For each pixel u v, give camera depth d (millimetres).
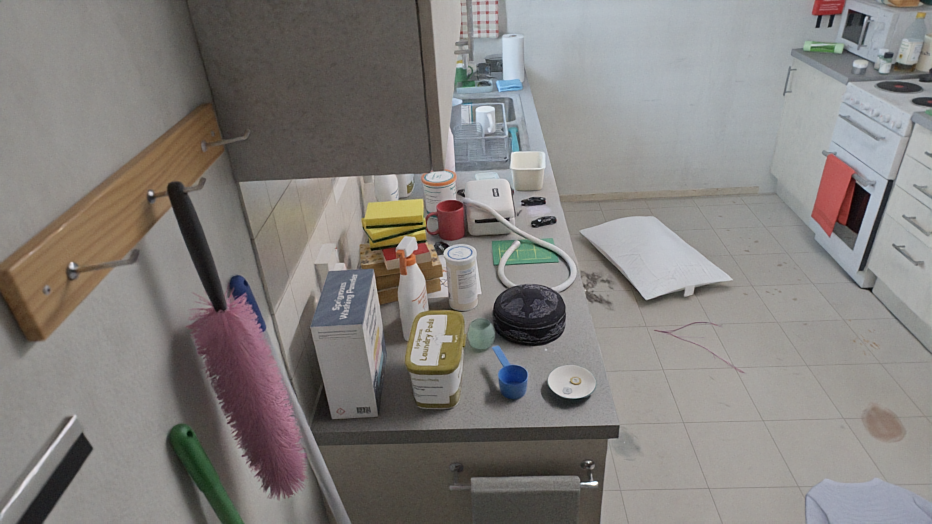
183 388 750
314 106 861
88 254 555
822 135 3244
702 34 3460
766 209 3763
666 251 3066
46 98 535
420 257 1482
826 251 3318
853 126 2917
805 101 3402
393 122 870
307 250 1257
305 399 1206
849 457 2165
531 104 2895
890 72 2991
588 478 1200
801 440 2241
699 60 3534
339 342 1128
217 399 840
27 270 481
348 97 853
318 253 1341
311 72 836
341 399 1203
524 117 2739
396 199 1784
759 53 3507
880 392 2420
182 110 774
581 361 1334
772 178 3906
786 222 3612
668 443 2266
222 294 725
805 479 2099
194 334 730
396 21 799
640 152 3835
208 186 838
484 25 3401
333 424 1219
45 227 522
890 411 2334
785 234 3495
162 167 688
